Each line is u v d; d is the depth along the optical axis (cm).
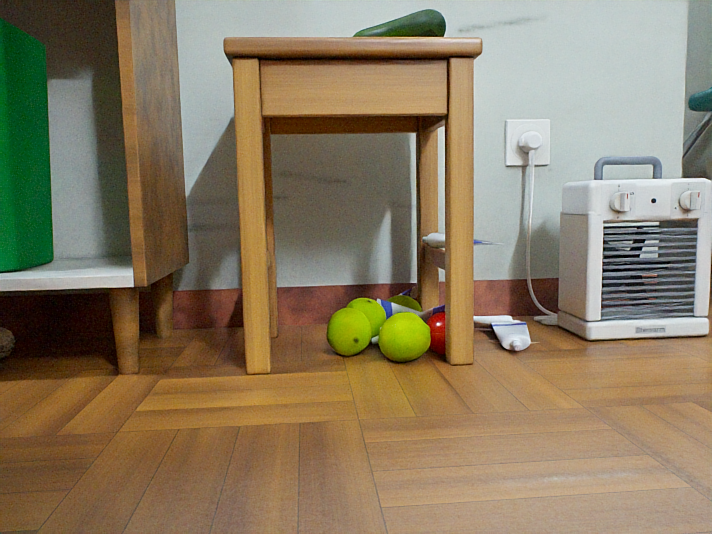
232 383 75.3
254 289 77.4
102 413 65.5
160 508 44.8
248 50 73.0
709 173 166.7
